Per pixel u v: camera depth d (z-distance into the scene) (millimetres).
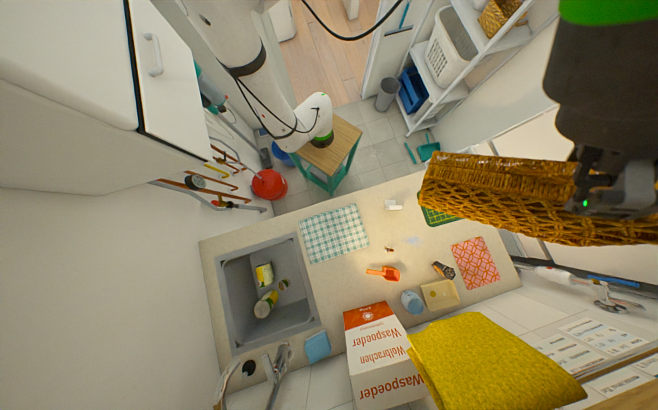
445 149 1554
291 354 547
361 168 1593
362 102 1715
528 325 444
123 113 227
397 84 1469
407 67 1487
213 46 257
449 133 1457
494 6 732
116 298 359
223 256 597
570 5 69
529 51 840
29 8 169
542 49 796
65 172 276
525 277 630
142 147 276
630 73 67
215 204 680
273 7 1537
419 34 1208
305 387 470
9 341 239
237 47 260
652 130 85
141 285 408
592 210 122
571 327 405
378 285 584
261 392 499
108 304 345
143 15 316
